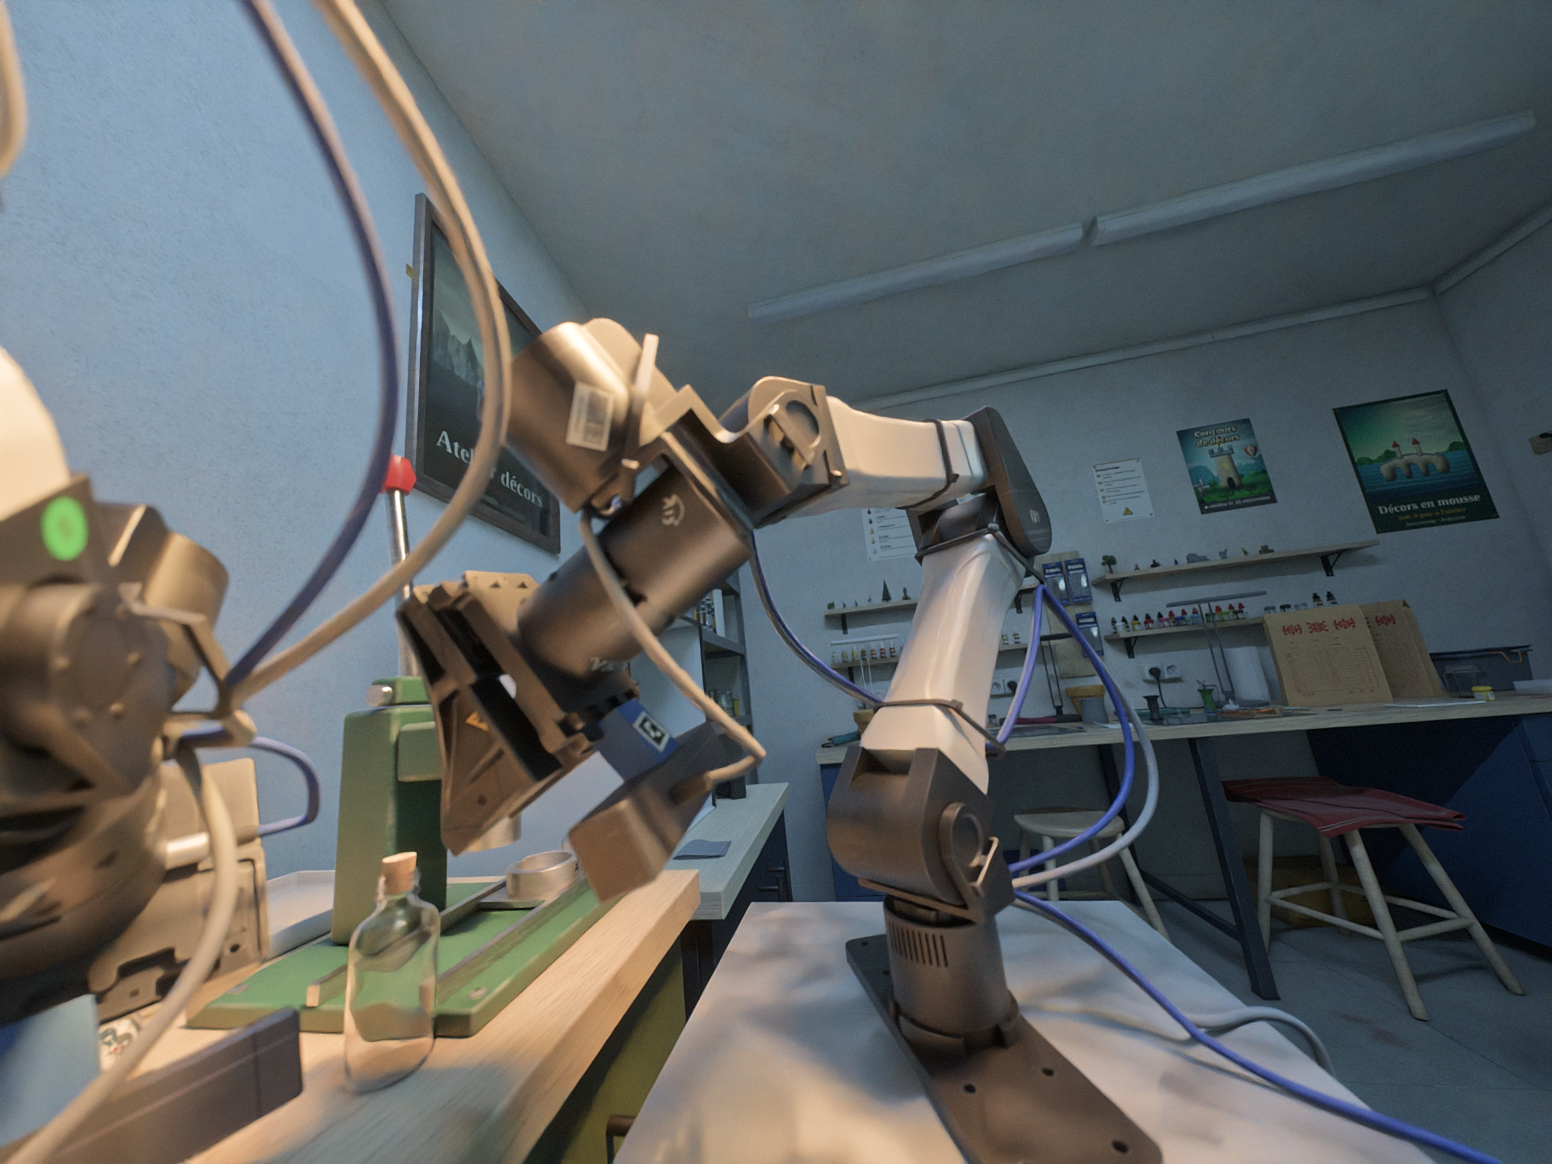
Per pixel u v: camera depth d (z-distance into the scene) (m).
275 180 0.768
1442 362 2.112
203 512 0.624
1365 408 2.141
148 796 0.146
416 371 0.971
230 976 0.209
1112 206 1.651
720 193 1.484
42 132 0.529
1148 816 0.326
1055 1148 0.192
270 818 0.652
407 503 0.934
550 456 0.189
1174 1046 0.250
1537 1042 1.139
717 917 0.570
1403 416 2.107
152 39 0.636
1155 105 1.363
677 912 0.436
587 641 0.214
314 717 0.722
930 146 1.411
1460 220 1.845
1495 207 1.803
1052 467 2.368
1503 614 1.928
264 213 0.745
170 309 0.618
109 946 0.181
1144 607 2.187
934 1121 0.220
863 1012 0.300
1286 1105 0.212
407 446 0.942
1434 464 2.056
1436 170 1.636
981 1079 0.229
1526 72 1.372
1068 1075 0.226
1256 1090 0.220
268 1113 0.177
